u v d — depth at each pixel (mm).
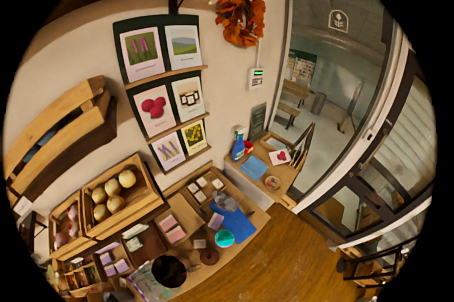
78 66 129
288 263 872
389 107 221
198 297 635
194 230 525
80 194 241
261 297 605
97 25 98
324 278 557
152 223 528
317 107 3386
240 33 360
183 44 295
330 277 527
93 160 289
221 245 348
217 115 633
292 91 3941
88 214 213
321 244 935
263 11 306
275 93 937
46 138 64
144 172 337
